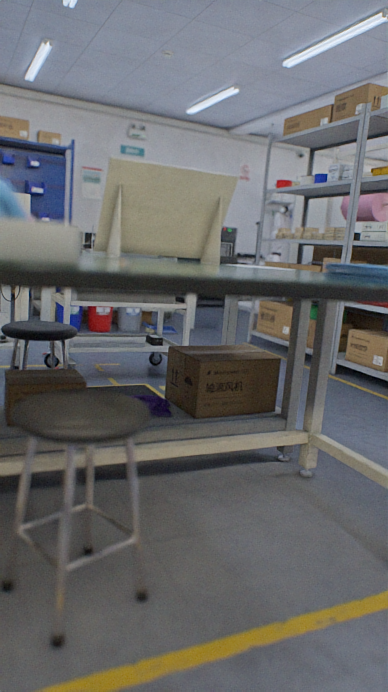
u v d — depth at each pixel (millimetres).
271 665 1051
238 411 2037
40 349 3837
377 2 3684
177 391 2078
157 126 7374
